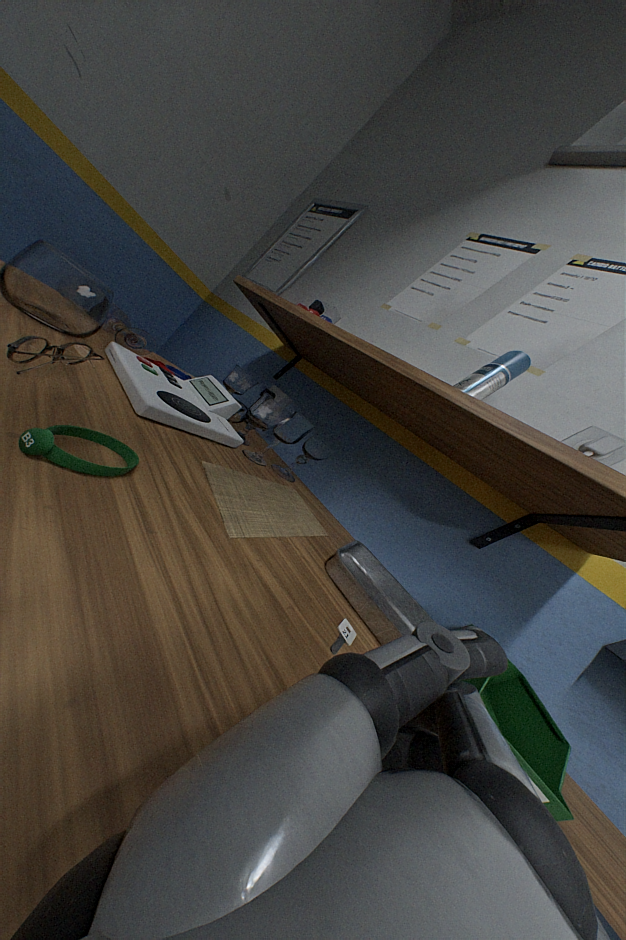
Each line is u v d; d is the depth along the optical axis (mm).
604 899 183
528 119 539
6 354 207
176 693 105
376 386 415
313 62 651
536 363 431
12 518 115
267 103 673
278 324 557
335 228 736
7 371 192
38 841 63
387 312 595
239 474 348
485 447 302
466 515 430
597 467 204
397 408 433
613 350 389
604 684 320
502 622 378
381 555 479
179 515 196
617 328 392
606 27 505
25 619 92
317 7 589
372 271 644
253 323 828
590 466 206
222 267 948
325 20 608
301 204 851
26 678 81
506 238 503
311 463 600
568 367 410
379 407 521
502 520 405
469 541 420
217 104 640
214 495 255
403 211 641
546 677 344
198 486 251
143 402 269
